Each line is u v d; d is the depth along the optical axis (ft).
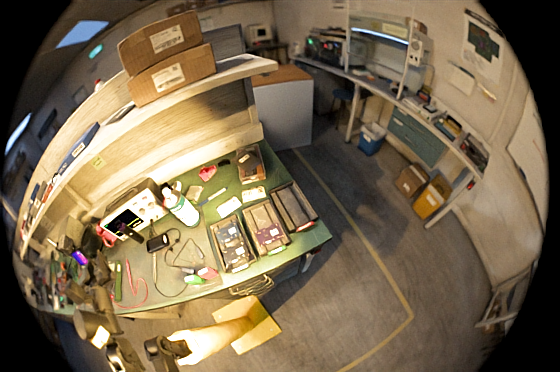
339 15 4.438
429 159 3.032
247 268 1.529
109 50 4.550
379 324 2.541
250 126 2.425
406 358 1.673
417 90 3.099
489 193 2.102
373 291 3.080
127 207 1.508
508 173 1.226
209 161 2.499
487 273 1.861
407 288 2.886
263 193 2.040
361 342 2.371
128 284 1.371
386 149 5.777
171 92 1.077
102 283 0.624
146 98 0.999
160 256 1.623
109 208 1.548
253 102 2.158
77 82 4.123
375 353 2.084
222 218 1.889
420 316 2.299
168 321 2.908
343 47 4.013
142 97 0.975
